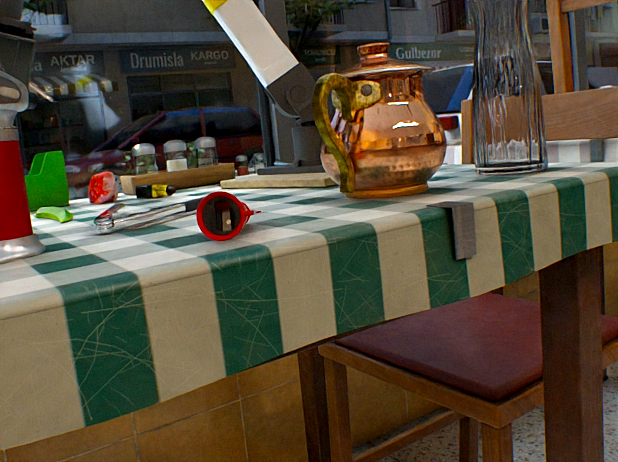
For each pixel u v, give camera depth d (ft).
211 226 1.421
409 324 3.506
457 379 2.716
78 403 1.058
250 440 4.448
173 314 1.154
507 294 5.931
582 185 1.857
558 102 3.654
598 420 2.243
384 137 1.791
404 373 2.980
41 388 1.027
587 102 3.479
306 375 3.861
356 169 1.843
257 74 2.828
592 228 1.893
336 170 1.905
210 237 1.413
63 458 3.737
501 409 2.506
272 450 4.554
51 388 1.035
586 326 2.166
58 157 2.898
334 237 1.361
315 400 3.827
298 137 2.823
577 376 2.169
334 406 3.577
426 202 1.678
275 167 3.009
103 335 1.083
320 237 1.348
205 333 1.189
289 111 2.764
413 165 1.813
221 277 1.209
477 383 2.631
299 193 2.312
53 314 1.041
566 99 3.605
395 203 1.728
